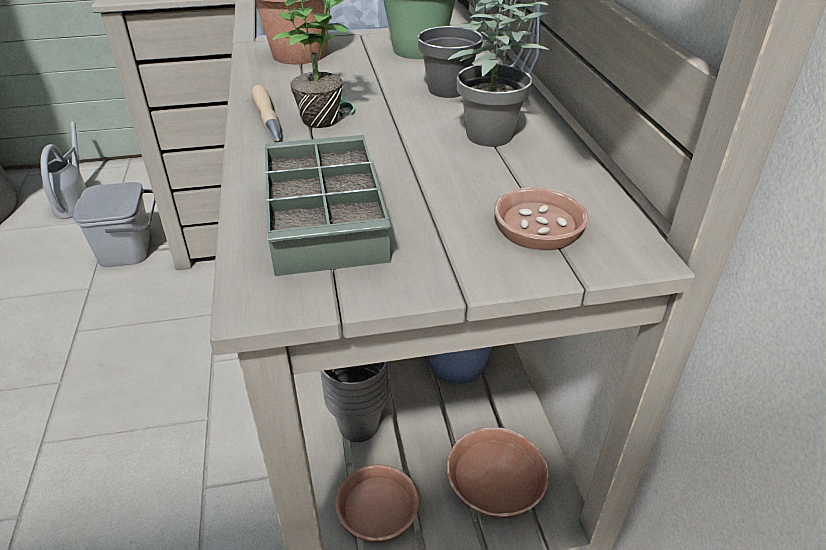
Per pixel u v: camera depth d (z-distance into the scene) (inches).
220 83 68.36
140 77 66.57
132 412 63.64
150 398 65.06
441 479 46.94
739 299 29.38
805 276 25.20
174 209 76.18
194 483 57.32
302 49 45.37
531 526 44.00
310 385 54.09
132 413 63.54
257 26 53.26
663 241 28.94
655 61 29.32
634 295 27.07
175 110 69.33
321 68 45.55
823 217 23.95
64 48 92.10
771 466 28.52
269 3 43.01
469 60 39.96
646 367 32.42
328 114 37.47
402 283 26.62
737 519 31.46
